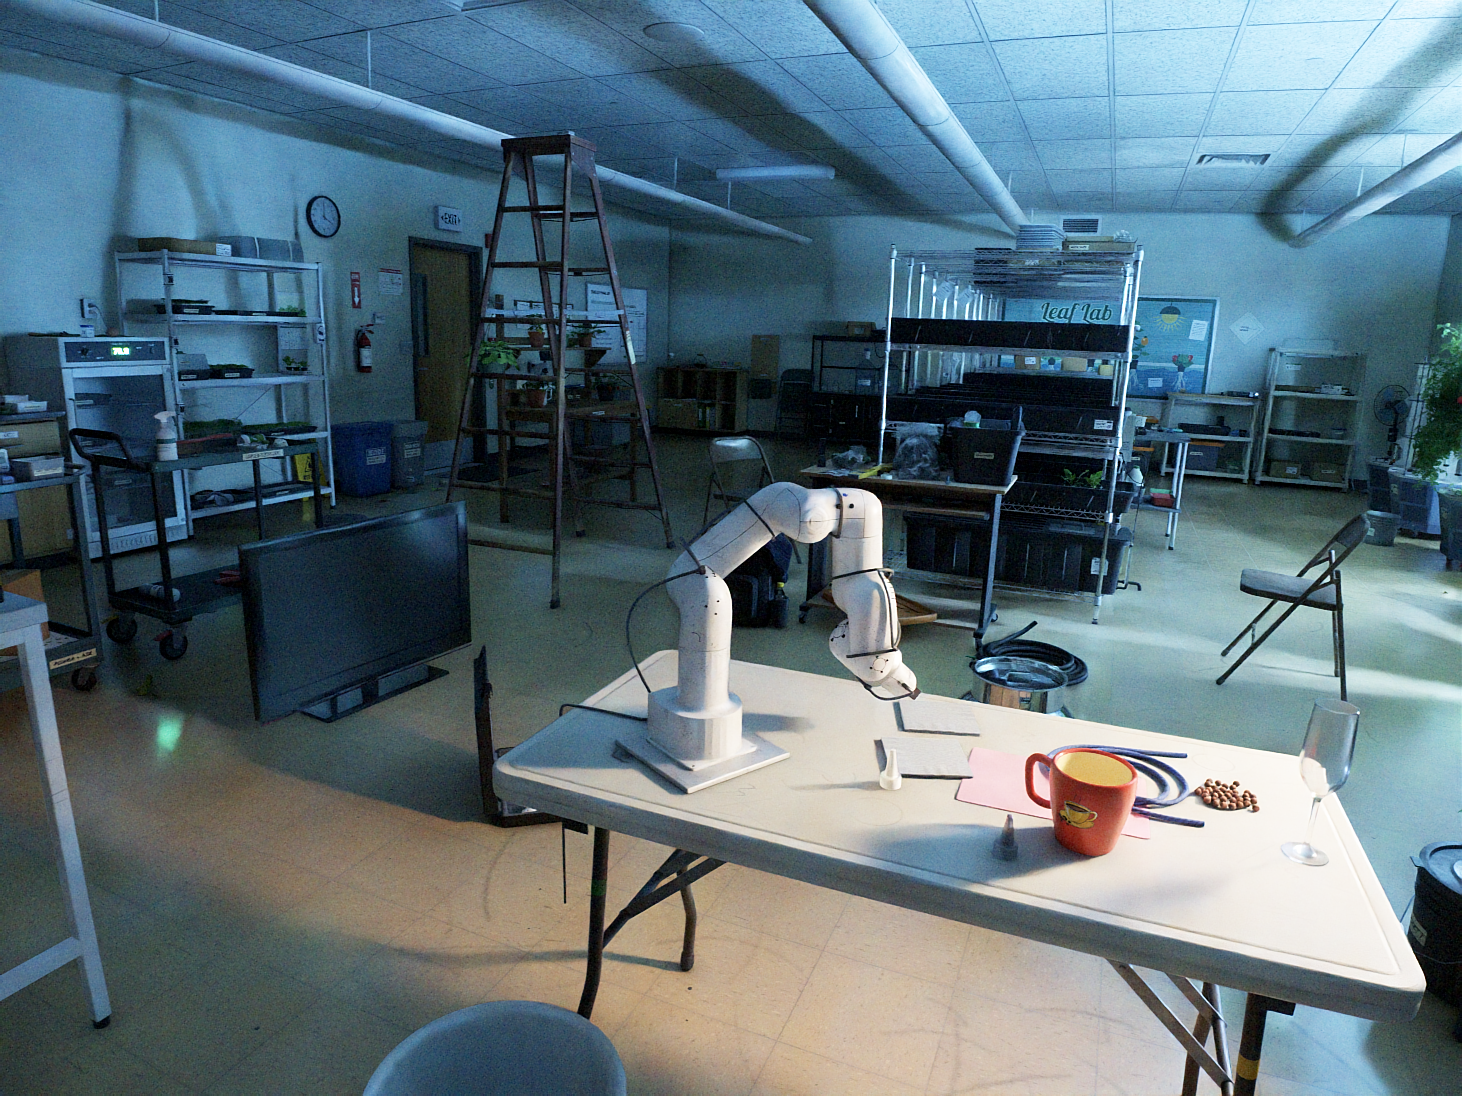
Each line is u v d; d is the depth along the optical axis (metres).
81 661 3.194
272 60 3.982
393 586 3.390
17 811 2.438
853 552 1.369
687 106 6.087
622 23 4.441
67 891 1.612
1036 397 5.359
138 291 5.649
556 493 4.488
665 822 1.206
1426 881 1.914
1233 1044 1.756
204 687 3.361
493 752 2.563
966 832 1.188
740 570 4.240
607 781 1.297
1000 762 1.388
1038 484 4.520
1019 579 4.688
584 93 5.810
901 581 5.209
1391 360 9.214
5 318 4.934
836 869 1.118
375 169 7.357
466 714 3.226
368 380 7.593
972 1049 1.744
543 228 9.606
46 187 5.040
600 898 1.438
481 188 8.607
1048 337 4.381
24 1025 1.678
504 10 4.282
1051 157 7.262
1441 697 3.630
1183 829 1.204
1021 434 3.870
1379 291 9.135
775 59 4.961
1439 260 8.860
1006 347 4.481
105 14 3.279
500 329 6.119
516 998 1.847
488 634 4.081
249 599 2.853
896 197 9.698
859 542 1.363
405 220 7.748
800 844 1.150
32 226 5.000
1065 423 4.436
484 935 2.041
